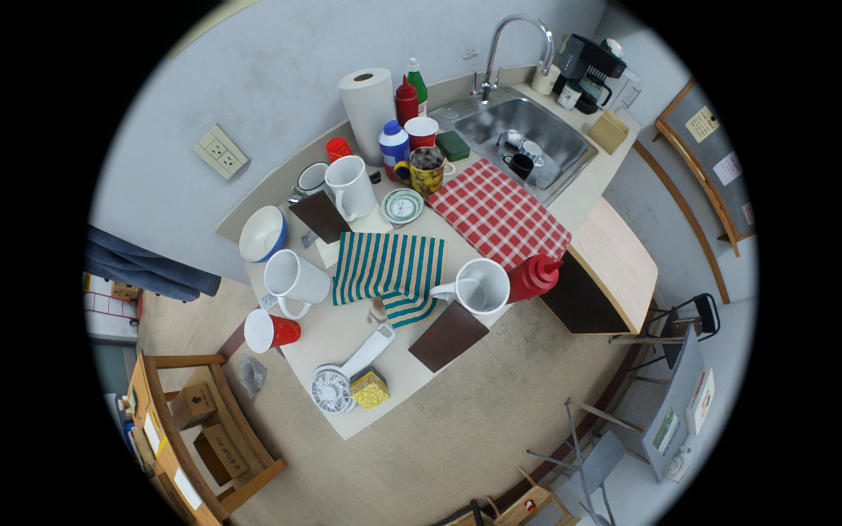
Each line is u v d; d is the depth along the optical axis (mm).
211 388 955
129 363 916
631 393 987
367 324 388
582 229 765
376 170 481
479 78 508
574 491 701
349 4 155
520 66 524
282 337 313
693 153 385
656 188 793
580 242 749
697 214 550
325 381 360
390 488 974
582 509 525
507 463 1001
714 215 414
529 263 236
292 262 350
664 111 410
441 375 1189
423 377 361
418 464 1030
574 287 900
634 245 742
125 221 124
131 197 118
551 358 1182
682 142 419
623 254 731
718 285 502
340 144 373
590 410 841
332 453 1046
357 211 416
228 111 200
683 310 917
